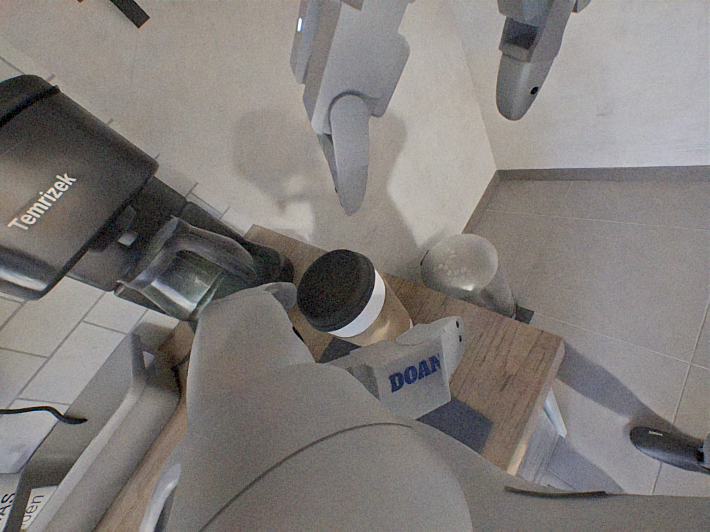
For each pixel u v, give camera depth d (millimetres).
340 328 178
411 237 1054
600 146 1017
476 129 1176
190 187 532
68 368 477
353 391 55
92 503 353
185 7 472
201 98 517
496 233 1273
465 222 1308
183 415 388
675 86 768
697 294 791
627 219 994
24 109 204
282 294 199
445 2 876
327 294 186
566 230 1098
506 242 1220
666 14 668
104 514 372
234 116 560
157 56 463
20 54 368
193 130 521
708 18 640
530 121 1081
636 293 870
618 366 806
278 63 591
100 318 490
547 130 1074
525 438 181
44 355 453
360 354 109
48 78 388
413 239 1066
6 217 206
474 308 229
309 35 119
